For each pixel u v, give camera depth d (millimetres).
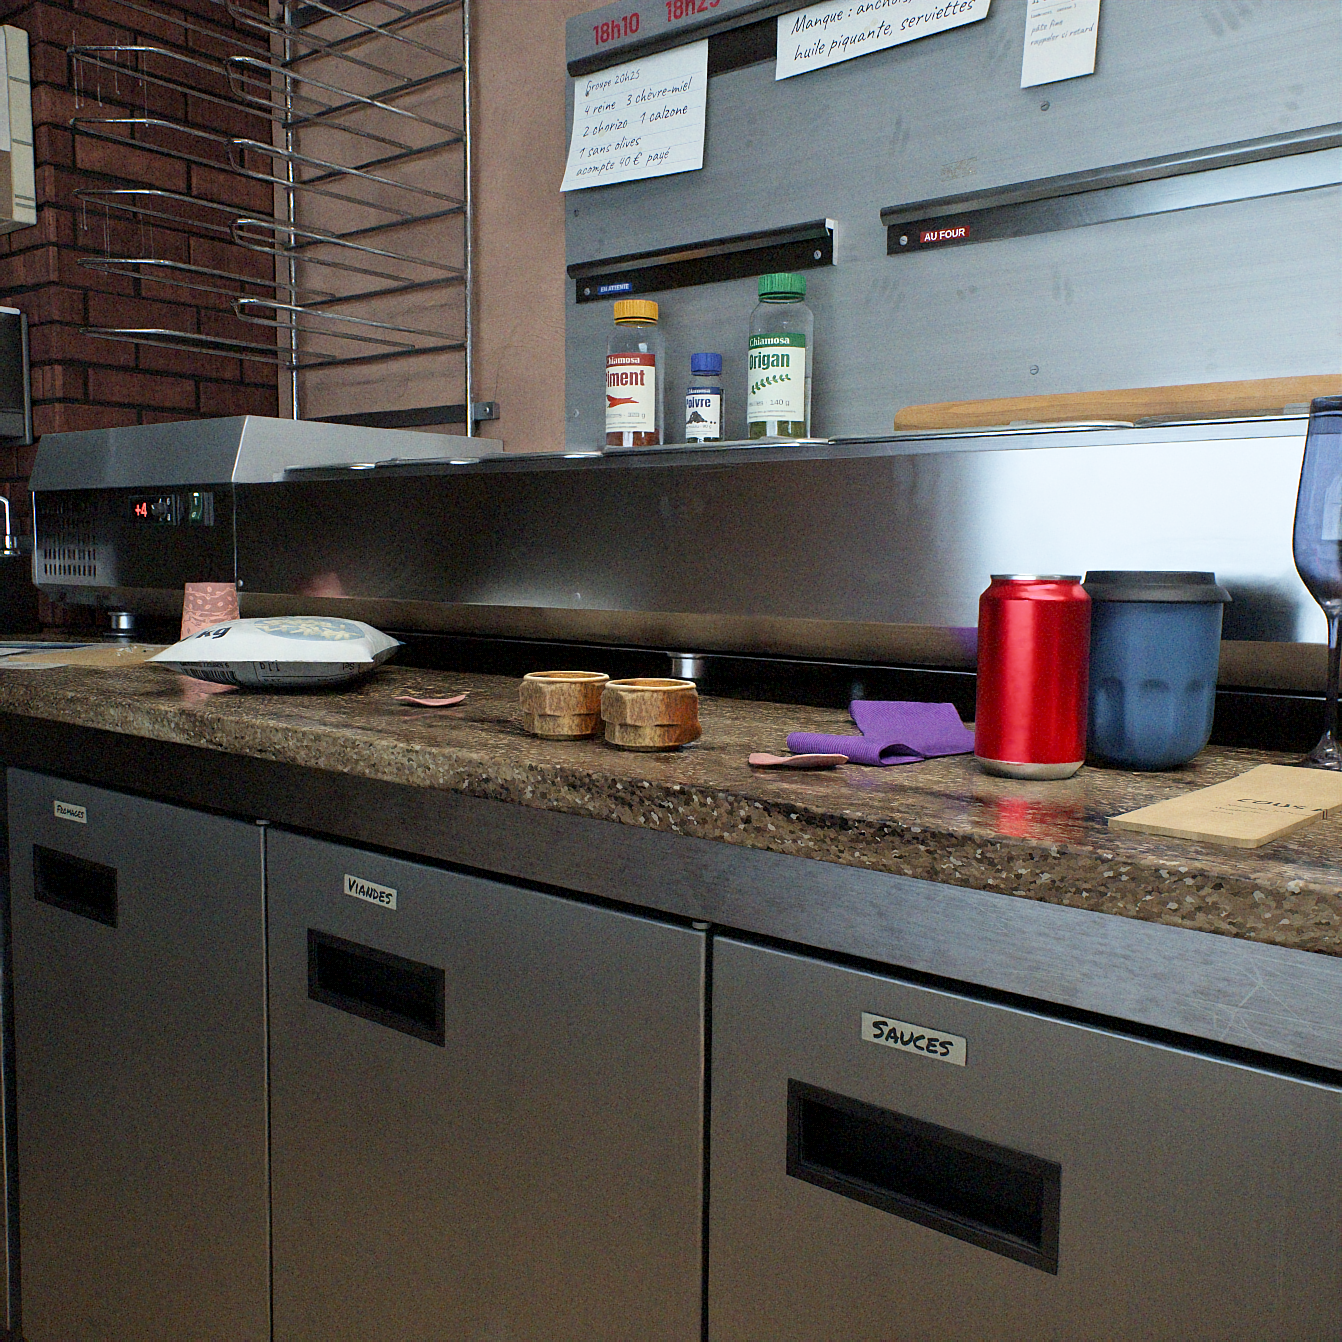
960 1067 695
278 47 2314
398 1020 992
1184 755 832
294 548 1594
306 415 2336
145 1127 1245
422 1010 1010
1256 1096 601
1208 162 1326
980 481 1022
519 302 1984
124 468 1840
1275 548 891
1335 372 1287
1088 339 1437
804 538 1128
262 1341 1140
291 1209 1100
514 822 906
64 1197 1358
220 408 2301
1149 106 1382
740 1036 787
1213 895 583
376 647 1303
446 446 1926
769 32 1659
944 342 1545
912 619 1068
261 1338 1141
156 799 1204
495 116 1990
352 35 2130
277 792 1082
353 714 1089
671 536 1221
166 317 2216
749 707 1164
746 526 1166
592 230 1880
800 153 1653
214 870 1143
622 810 802
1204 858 600
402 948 986
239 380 2327
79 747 1288
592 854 861
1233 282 1340
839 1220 751
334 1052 1048
